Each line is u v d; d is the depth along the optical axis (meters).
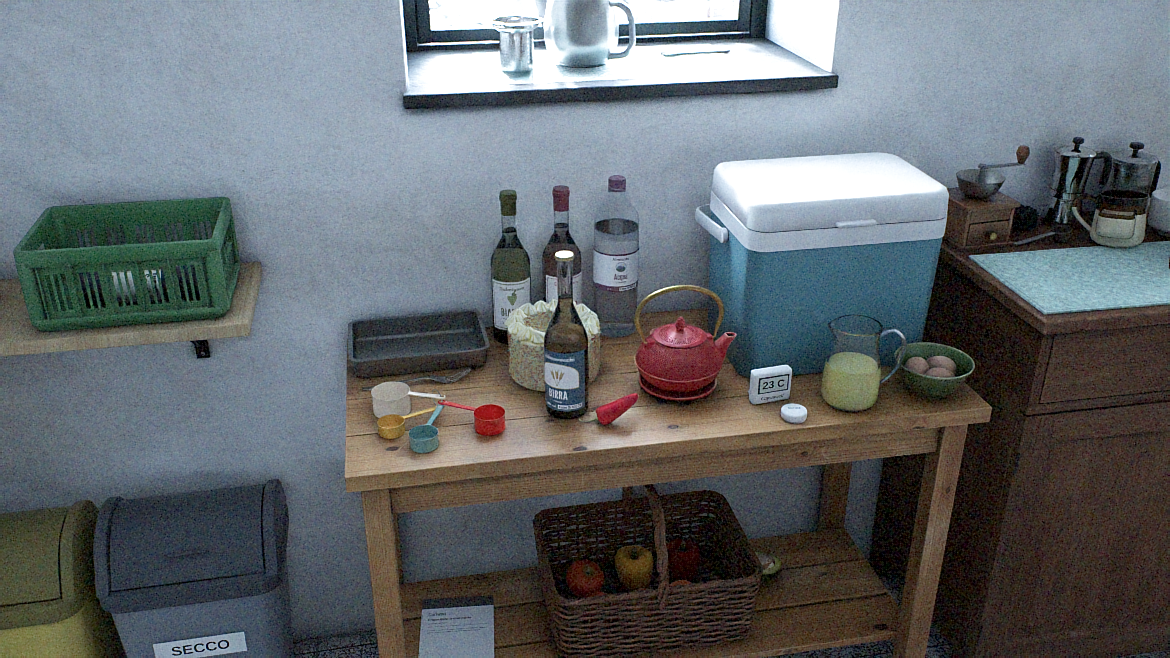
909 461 2.337
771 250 1.783
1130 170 2.138
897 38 2.017
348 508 2.236
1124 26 2.102
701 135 2.027
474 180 1.974
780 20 2.247
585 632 2.002
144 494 2.127
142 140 1.824
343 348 2.070
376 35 1.825
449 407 1.812
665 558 1.960
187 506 1.959
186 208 1.849
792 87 2.003
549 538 2.226
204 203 1.851
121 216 1.833
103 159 1.825
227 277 1.791
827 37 2.023
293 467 2.166
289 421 2.117
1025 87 2.117
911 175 1.882
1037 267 1.976
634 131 1.996
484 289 2.076
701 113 2.007
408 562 2.331
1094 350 1.850
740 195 1.812
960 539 2.150
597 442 1.712
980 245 2.062
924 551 1.974
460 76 1.997
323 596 2.325
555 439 1.720
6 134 1.778
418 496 1.713
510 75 2.003
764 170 1.909
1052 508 2.003
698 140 2.030
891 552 2.467
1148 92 2.178
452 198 1.980
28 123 1.777
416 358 1.903
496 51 2.204
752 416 1.787
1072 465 1.962
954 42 2.044
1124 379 1.893
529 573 2.279
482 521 2.322
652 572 2.269
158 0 1.734
